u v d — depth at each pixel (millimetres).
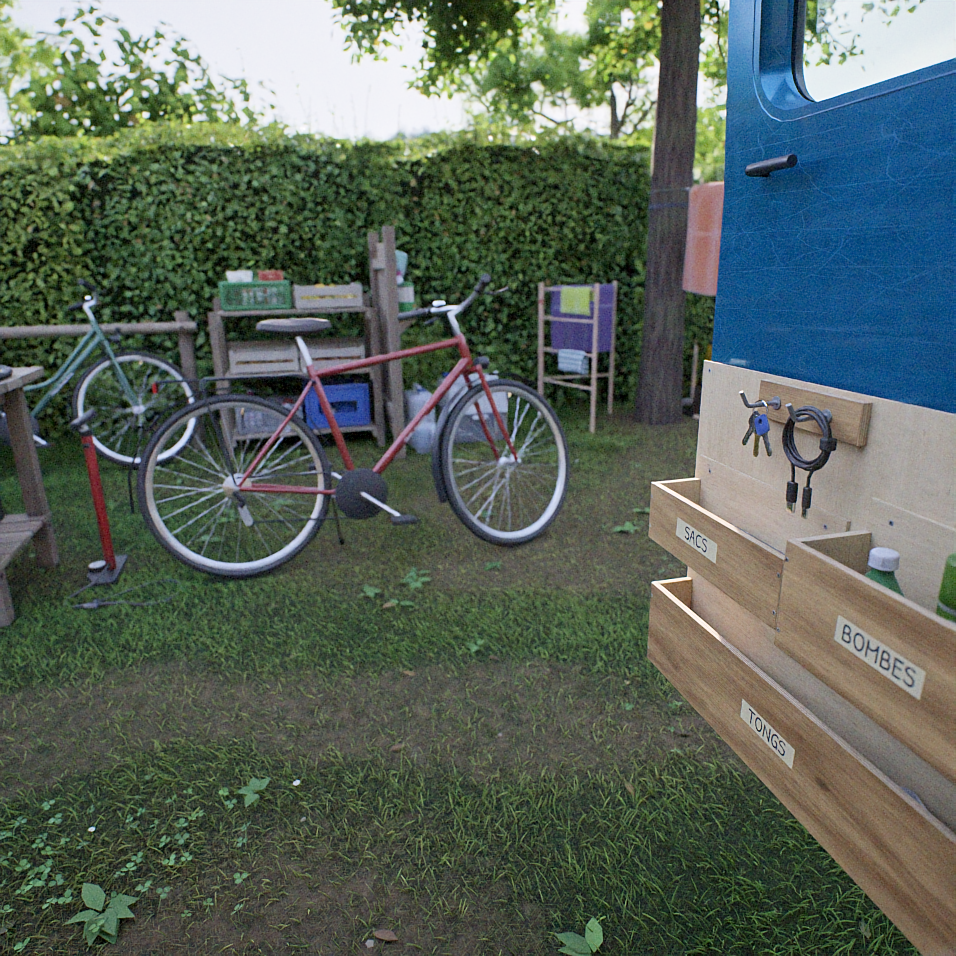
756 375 881
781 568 745
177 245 4565
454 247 4932
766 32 838
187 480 3841
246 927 1220
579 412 5351
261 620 2292
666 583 1055
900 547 683
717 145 24625
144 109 45739
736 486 935
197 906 1265
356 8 4594
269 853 1377
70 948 1191
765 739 815
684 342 5536
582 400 5649
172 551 2515
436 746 1675
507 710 1805
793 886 1278
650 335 4823
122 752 1662
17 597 2488
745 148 890
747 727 849
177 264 4593
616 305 5509
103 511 2605
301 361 4291
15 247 4340
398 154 4819
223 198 4553
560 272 5215
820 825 736
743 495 922
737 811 1460
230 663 2029
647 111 22391
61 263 4329
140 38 45140
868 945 1170
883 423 696
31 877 1332
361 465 4069
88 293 4552
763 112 848
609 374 5249
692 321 5695
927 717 556
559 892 1280
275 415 2570
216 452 4421
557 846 1381
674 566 2641
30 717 1813
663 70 4336
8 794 1546
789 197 825
